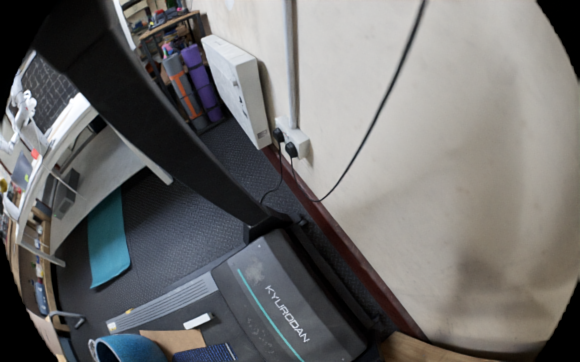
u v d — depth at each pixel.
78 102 0.505
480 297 0.185
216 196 0.379
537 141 0.063
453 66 0.126
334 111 0.380
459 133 0.165
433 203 0.257
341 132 0.401
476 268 0.194
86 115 0.399
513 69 0.059
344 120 0.368
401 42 0.165
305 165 0.714
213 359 0.462
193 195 1.019
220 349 0.494
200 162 0.285
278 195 1.008
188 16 0.663
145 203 0.992
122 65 0.105
